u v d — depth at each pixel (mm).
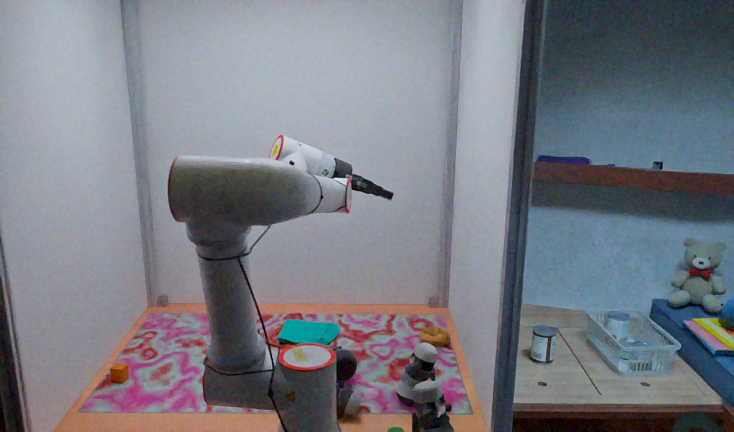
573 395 2062
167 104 2013
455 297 2014
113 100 1851
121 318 1925
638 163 2603
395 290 2186
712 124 2521
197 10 1937
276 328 2015
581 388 2103
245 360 1306
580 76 2668
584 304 2691
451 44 1938
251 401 1337
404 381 1604
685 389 2102
